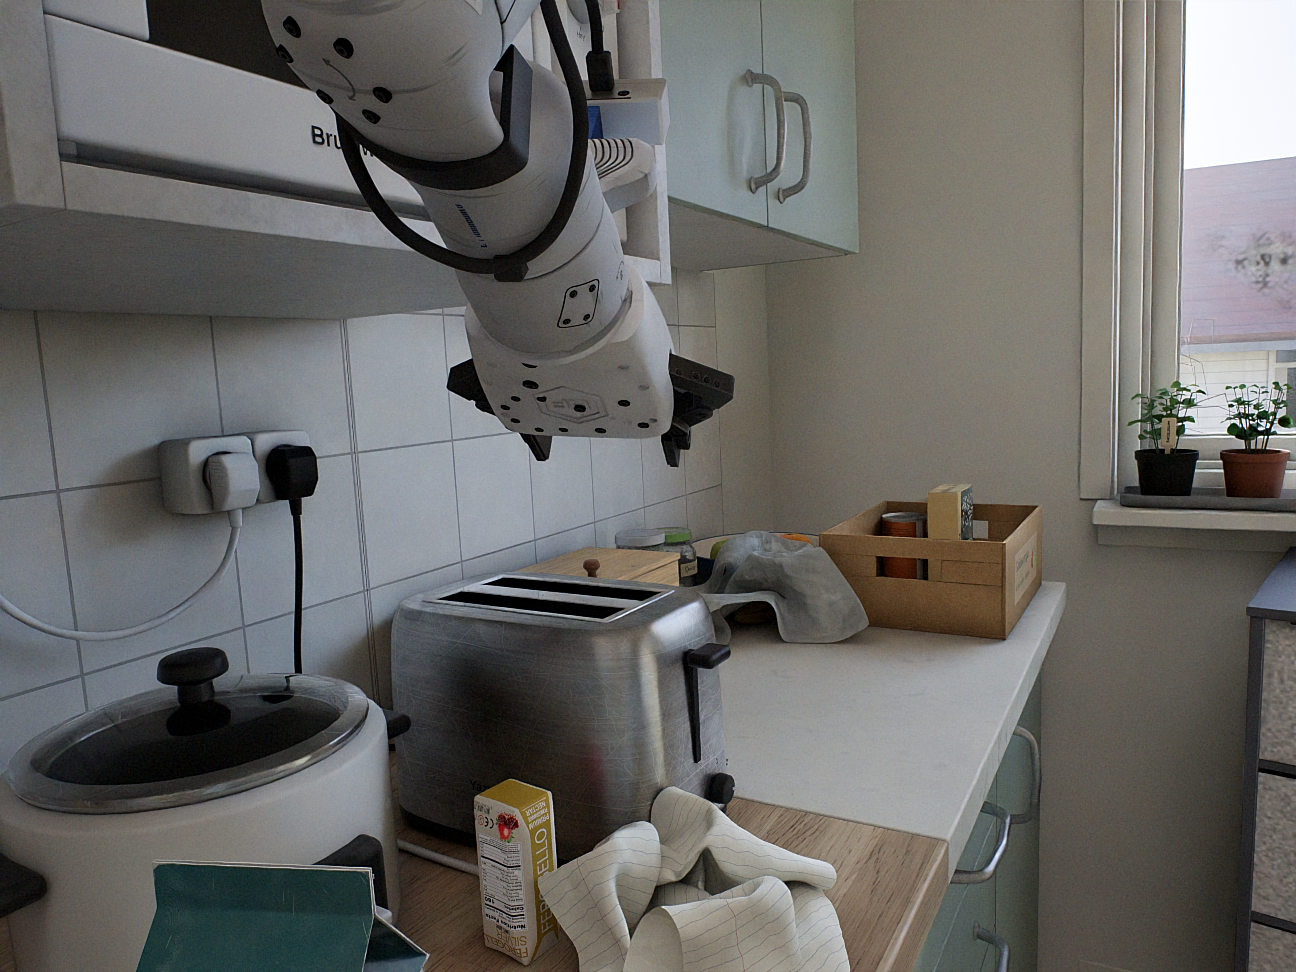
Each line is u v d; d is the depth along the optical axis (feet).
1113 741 5.648
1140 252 5.434
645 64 2.345
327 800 1.690
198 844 1.539
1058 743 5.815
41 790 1.574
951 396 5.862
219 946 0.833
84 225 1.215
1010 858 4.099
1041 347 5.555
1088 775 5.749
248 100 1.404
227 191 1.301
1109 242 5.258
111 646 2.455
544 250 1.143
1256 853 3.989
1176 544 5.299
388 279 2.015
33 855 1.534
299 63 0.861
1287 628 3.808
